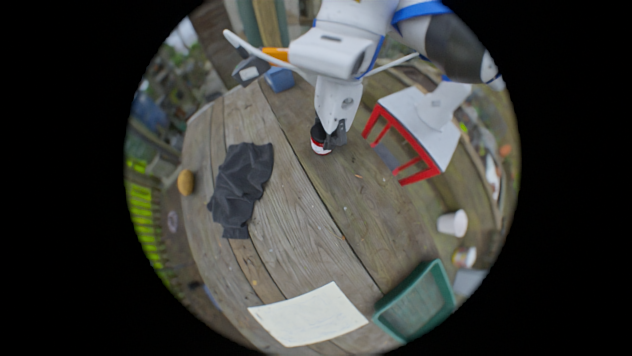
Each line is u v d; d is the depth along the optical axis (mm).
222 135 367
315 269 217
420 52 75
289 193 288
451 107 249
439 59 51
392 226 252
